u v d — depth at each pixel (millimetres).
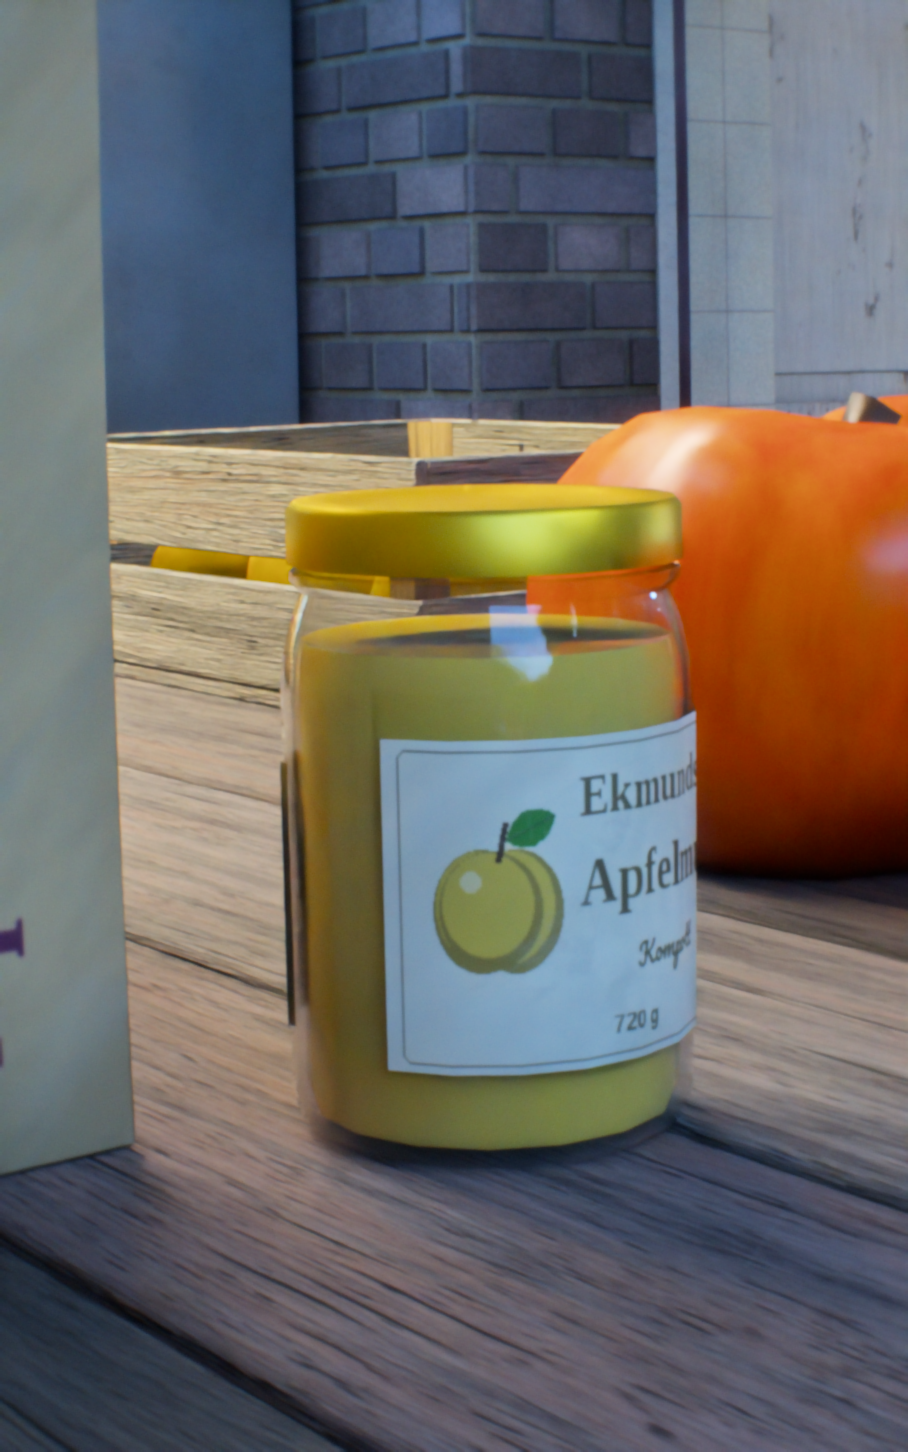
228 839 889
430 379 3497
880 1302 457
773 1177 528
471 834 520
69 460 525
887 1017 647
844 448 776
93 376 527
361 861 534
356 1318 456
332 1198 521
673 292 3603
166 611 1254
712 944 728
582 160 3494
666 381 3613
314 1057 557
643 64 3532
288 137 3649
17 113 508
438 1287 471
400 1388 425
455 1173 535
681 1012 550
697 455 781
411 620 591
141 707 1195
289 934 561
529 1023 526
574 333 3519
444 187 3424
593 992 530
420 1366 434
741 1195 518
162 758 1054
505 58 3393
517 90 3411
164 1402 419
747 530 766
